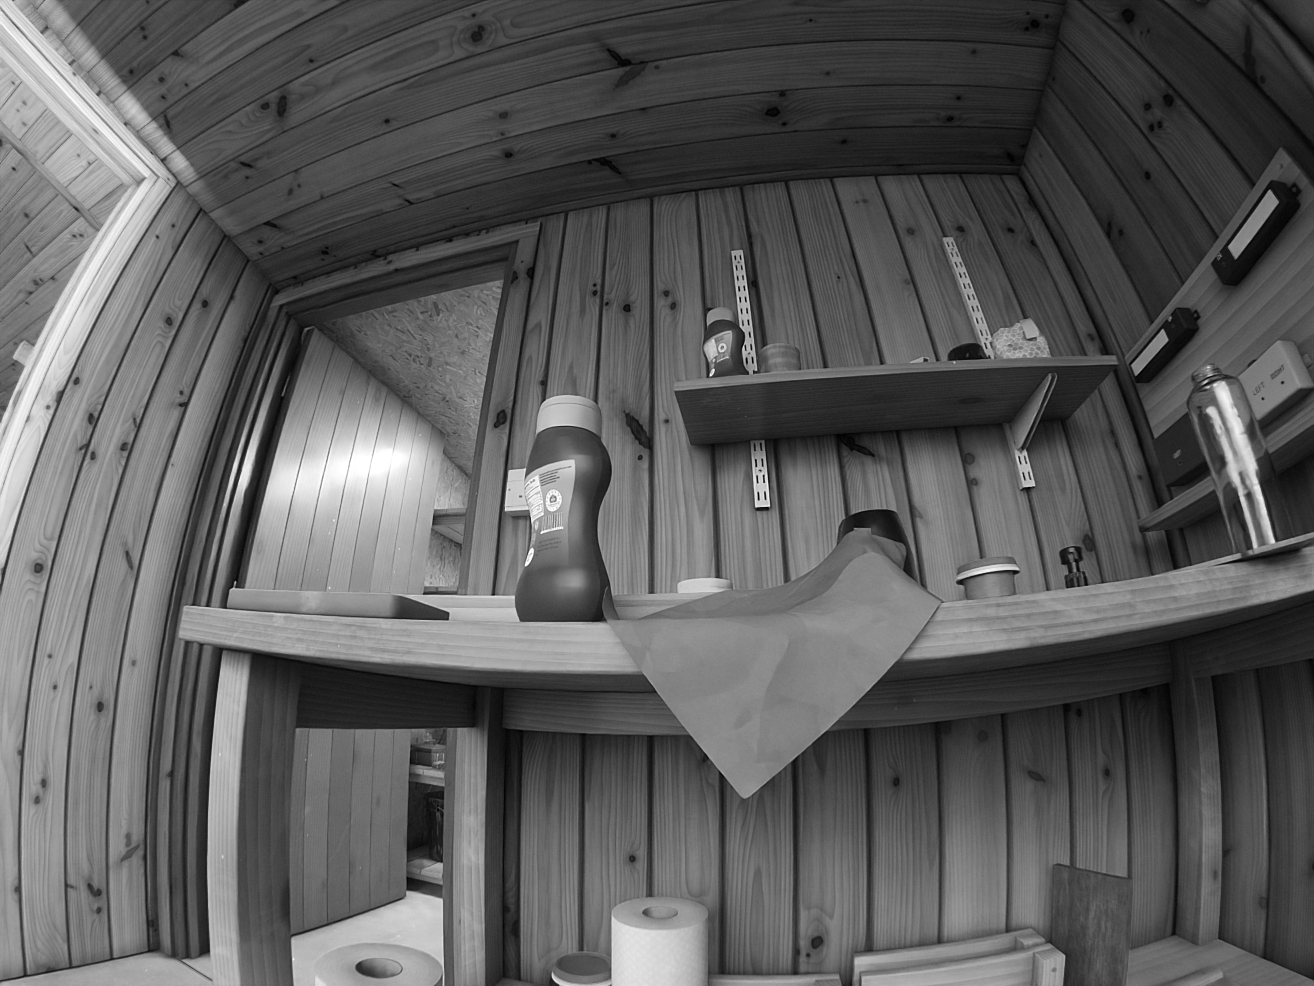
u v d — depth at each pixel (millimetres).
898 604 293
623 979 518
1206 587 245
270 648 362
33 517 777
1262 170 425
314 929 1207
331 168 1194
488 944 700
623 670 309
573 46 964
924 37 882
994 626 274
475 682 641
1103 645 385
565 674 319
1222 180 510
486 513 1067
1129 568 780
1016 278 1042
